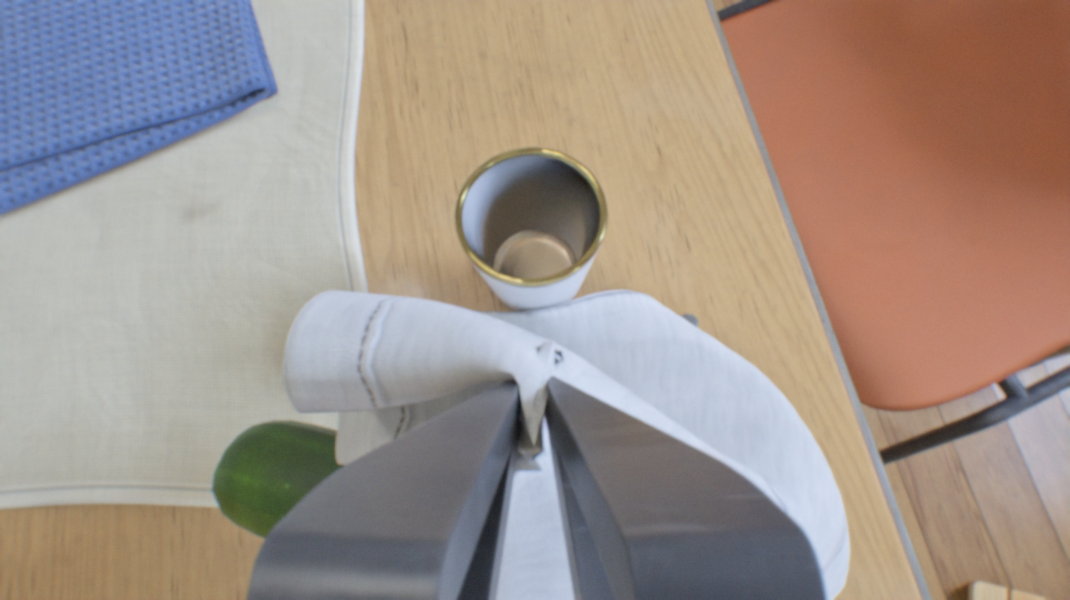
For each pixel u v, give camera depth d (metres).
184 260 0.286
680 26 0.319
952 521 0.913
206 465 0.256
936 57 0.647
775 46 0.653
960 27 0.659
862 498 0.245
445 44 0.321
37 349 0.275
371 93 0.313
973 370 0.539
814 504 0.220
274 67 0.318
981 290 0.563
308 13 0.329
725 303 0.272
